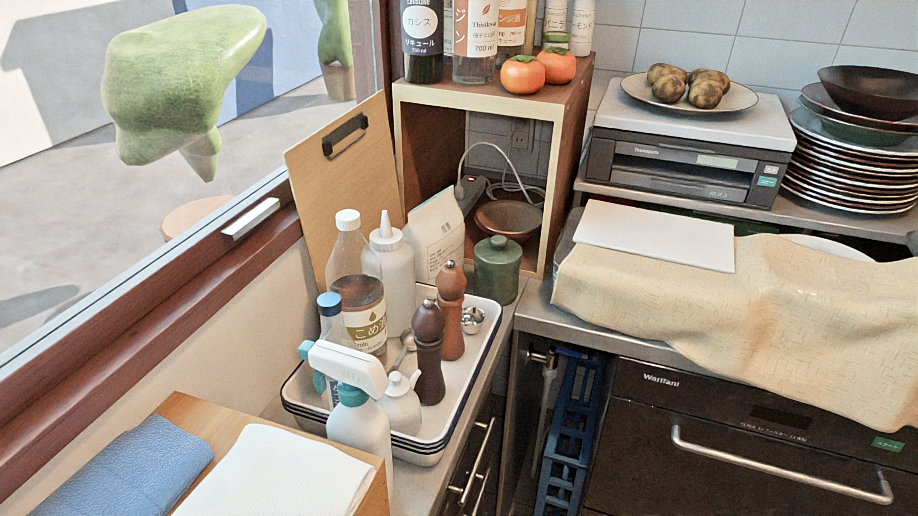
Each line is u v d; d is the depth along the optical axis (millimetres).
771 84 1219
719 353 919
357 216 736
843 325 847
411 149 1109
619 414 1067
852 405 869
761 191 1052
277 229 774
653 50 1262
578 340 1010
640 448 1096
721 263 958
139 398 599
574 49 1172
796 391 900
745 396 948
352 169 921
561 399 1377
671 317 918
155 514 484
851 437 920
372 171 986
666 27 1229
